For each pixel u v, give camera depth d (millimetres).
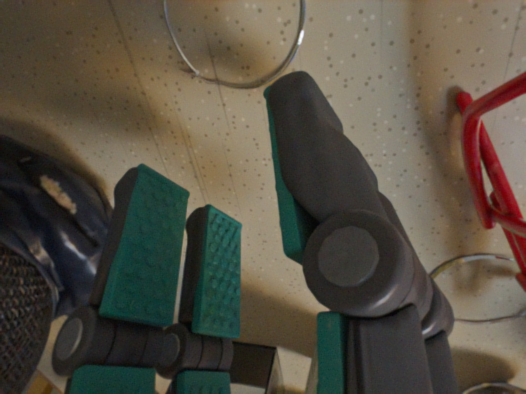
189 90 151
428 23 117
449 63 123
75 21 143
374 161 153
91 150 184
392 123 141
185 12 132
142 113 163
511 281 177
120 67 151
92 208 169
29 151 182
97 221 171
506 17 112
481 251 170
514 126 131
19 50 157
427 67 125
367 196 56
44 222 157
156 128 167
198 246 111
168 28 135
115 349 76
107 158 185
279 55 134
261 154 163
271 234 194
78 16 142
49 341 355
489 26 114
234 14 129
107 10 138
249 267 215
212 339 103
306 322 238
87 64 154
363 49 126
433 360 64
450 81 127
